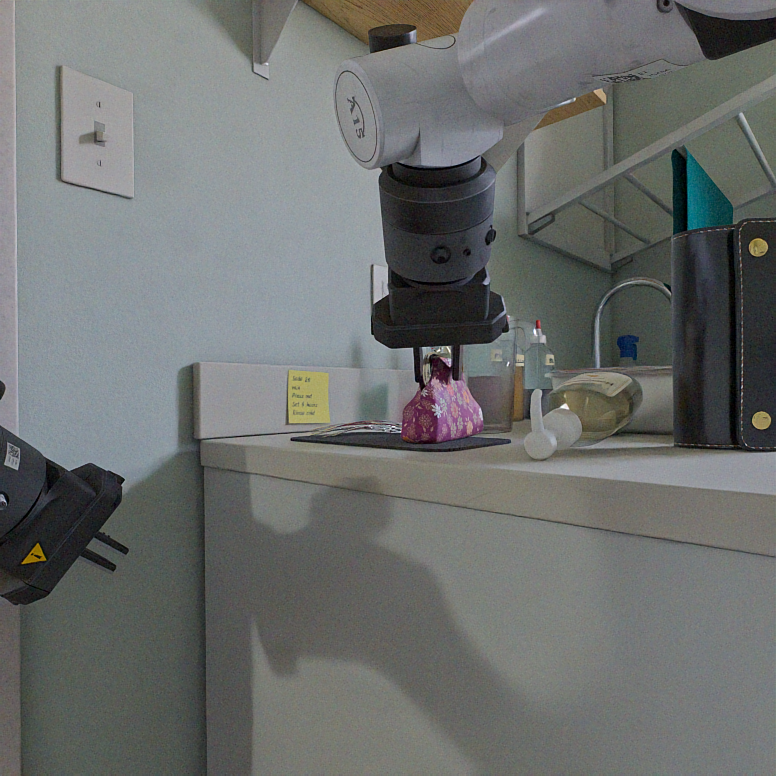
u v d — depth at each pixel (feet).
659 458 1.333
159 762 1.975
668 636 0.966
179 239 2.050
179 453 2.042
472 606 1.244
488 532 1.215
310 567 1.632
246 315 2.263
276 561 1.747
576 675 1.080
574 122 4.673
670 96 4.966
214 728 2.009
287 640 1.710
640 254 5.148
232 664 1.925
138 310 1.934
